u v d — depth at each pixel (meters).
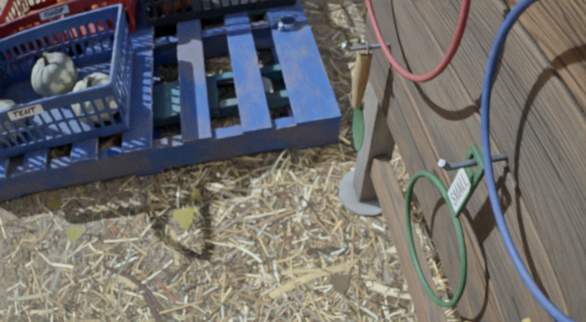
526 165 0.445
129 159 1.347
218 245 1.294
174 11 1.595
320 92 1.433
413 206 1.360
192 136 1.339
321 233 1.314
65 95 1.152
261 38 1.691
